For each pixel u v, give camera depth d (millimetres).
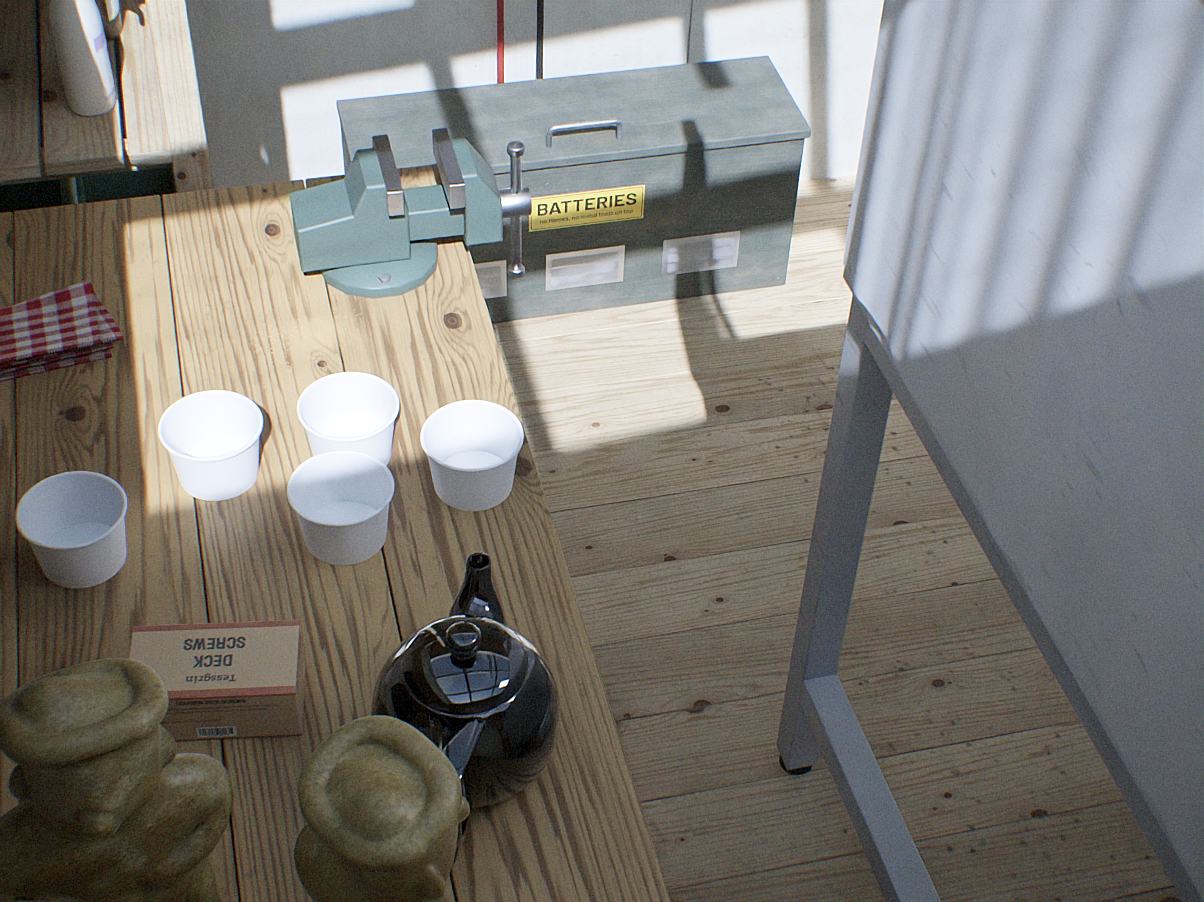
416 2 2995
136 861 1147
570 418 2955
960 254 1568
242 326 1727
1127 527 1360
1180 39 1181
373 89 3093
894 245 1724
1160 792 1375
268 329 1725
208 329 1722
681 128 2972
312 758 1046
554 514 2794
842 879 2329
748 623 2643
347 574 1499
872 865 2136
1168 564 1306
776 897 2306
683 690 2548
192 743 1368
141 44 2091
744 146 2982
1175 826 1356
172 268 1789
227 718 1353
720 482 2856
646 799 2411
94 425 1620
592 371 3042
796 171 3047
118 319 1729
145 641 1369
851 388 1942
